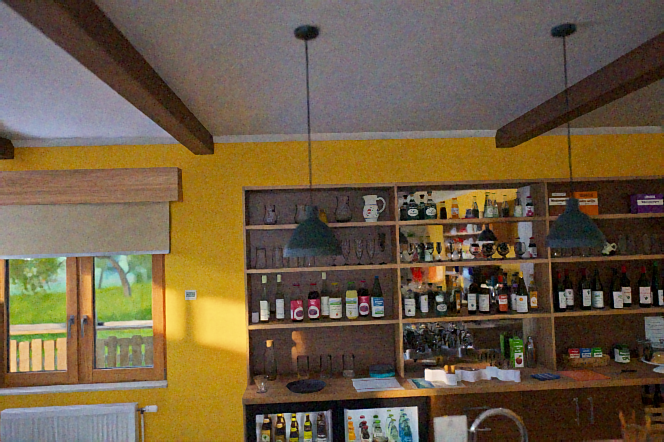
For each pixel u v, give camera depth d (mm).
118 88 2104
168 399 3605
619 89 2363
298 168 3724
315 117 3224
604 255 3707
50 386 3637
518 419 1898
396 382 3343
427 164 3776
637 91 2872
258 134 3667
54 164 3631
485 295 3591
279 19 1798
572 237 1834
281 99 2797
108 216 3577
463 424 1640
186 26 1830
